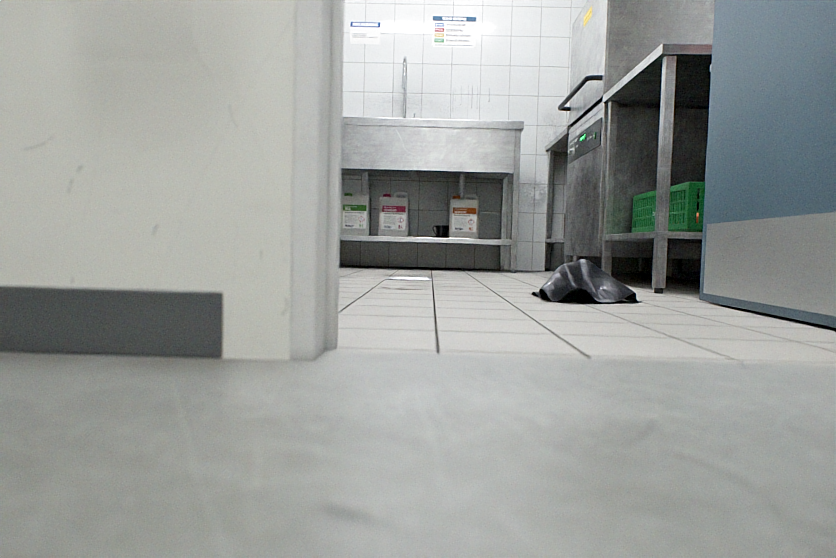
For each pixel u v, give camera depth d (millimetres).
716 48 1746
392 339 920
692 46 2090
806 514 333
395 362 738
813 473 397
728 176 1645
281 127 721
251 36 716
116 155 727
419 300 1611
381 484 358
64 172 729
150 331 729
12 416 473
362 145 3631
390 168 3635
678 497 351
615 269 4251
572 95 3142
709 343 970
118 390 564
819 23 1252
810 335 1106
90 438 426
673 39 2796
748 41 1555
